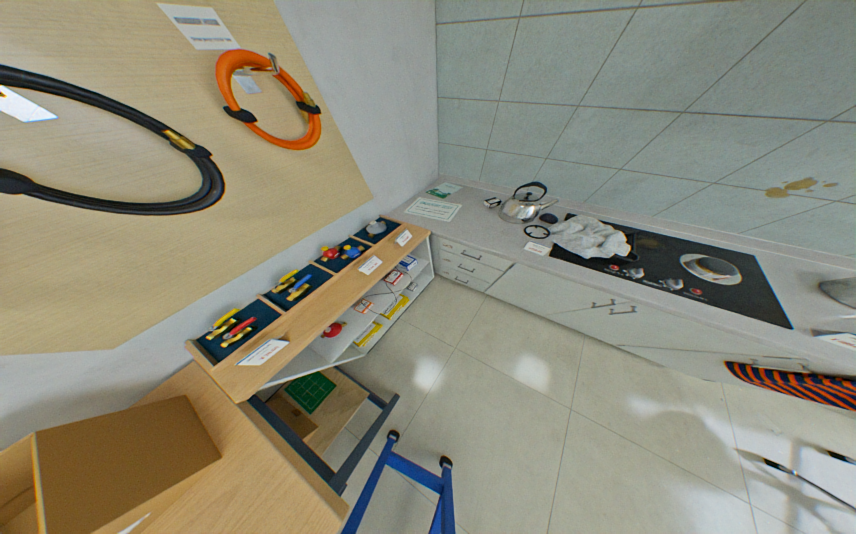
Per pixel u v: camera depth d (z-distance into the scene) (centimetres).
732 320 52.0
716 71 42.4
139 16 22.9
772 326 50.7
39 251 26.0
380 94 54.5
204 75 28.7
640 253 68.4
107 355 38.6
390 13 45.2
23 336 28.6
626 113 54.4
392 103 59.3
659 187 66.6
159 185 31.0
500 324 128.3
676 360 87.3
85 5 20.4
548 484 81.0
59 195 22.0
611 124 57.9
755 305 54.0
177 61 26.4
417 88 63.8
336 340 81.7
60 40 20.4
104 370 39.5
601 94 53.3
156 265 35.9
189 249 38.5
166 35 24.8
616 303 68.4
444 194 100.1
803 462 83.6
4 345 27.8
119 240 30.8
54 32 20.0
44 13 19.3
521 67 55.8
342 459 87.3
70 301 30.3
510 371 109.6
